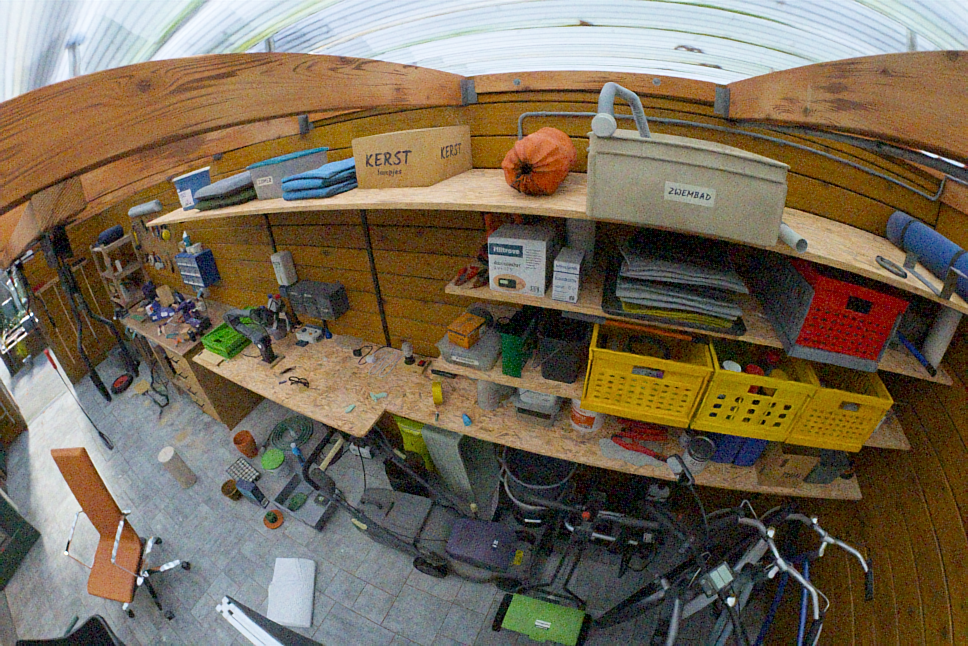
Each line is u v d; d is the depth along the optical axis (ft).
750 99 2.078
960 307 1.050
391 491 6.328
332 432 5.378
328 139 4.861
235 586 5.186
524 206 2.511
